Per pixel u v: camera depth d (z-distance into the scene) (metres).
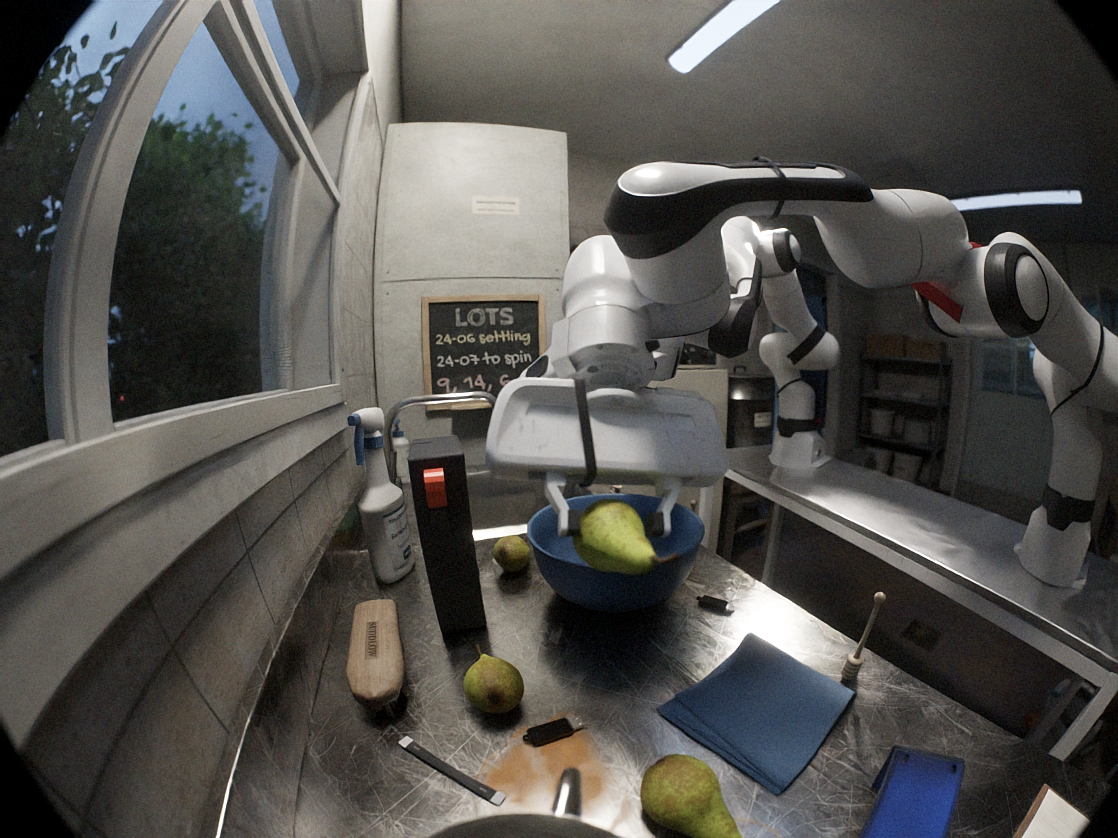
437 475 0.357
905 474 2.599
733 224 0.649
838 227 0.250
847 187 0.220
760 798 0.173
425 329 1.077
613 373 0.340
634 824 0.171
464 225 1.072
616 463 0.284
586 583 0.400
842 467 0.926
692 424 0.315
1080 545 0.169
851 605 1.470
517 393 0.293
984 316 0.223
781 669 0.288
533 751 0.248
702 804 0.153
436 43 0.794
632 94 1.216
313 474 0.473
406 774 0.205
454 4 0.614
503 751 0.246
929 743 0.149
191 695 0.110
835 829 0.118
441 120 1.323
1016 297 0.168
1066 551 0.192
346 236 0.654
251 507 0.275
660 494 0.300
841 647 0.322
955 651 0.890
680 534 0.540
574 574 0.403
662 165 0.254
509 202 1.106
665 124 1.448
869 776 0.152
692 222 0.248
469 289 1.118
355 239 0.738
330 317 0.571
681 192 0.239
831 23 0.519
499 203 1.095
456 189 1.037
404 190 0.978
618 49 0.916
